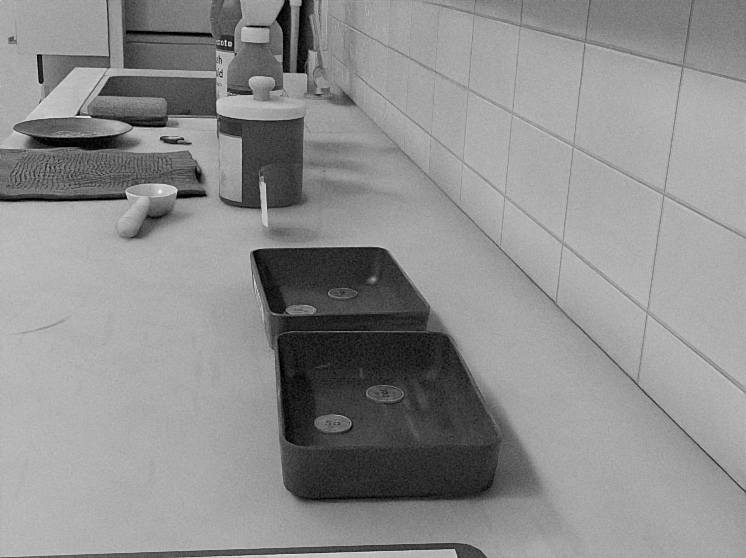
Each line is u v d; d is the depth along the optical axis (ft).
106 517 1.494
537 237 2.633
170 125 4.725
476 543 1.470
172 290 2.480
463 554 1.425
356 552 1.411
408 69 4.224
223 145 3.285
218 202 3.352
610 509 1.580
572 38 2.375
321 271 2.545
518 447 1.765
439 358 2.003
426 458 1.540
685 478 1.687
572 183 2.383
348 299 2.436
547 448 1.766
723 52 1.697
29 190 3.286
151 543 1.434
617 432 1.839
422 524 1.512
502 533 1.499
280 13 10.951
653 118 1.958
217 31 3.559
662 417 1.910
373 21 5.051
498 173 2.970
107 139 4.169
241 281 2.571
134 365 2.031
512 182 2.838
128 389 1.921
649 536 1.511
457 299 2.512
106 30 7.023
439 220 3.256
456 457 1.546
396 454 1.531
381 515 1.531
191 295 2.451
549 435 1.815
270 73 3.596
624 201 2.094
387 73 4.693
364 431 1.768
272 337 2.086
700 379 1.786
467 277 2.689
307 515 1.522
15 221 3.015
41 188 3.361
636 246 2.039
